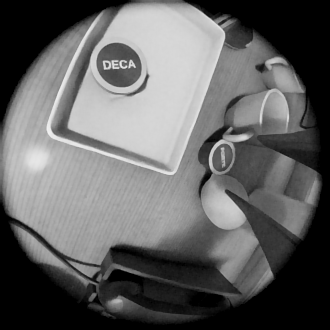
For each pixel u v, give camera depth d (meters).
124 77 0.096
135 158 0.134
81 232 0.134
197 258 0.214
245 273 0.285
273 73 0.168
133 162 0.117
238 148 0.198
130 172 0.142
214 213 0.150
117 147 0.128
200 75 0.144
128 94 0.123
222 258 0.245
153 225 0.167
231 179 0.153
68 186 0.122
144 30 0.115
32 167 0.107
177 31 0.127
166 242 0.180
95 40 0.102
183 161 0.165
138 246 0.164
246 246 0.273
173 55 0.131
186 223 0.187
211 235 0.215
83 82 0.107
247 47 0.171
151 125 0.137
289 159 0.276
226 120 0.169
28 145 0.103
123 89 0.097
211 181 0.159
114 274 0.136
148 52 0.121
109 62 0.090
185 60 0.137
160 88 0.133
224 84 0.167
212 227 0.211
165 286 0.163
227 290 0.178
